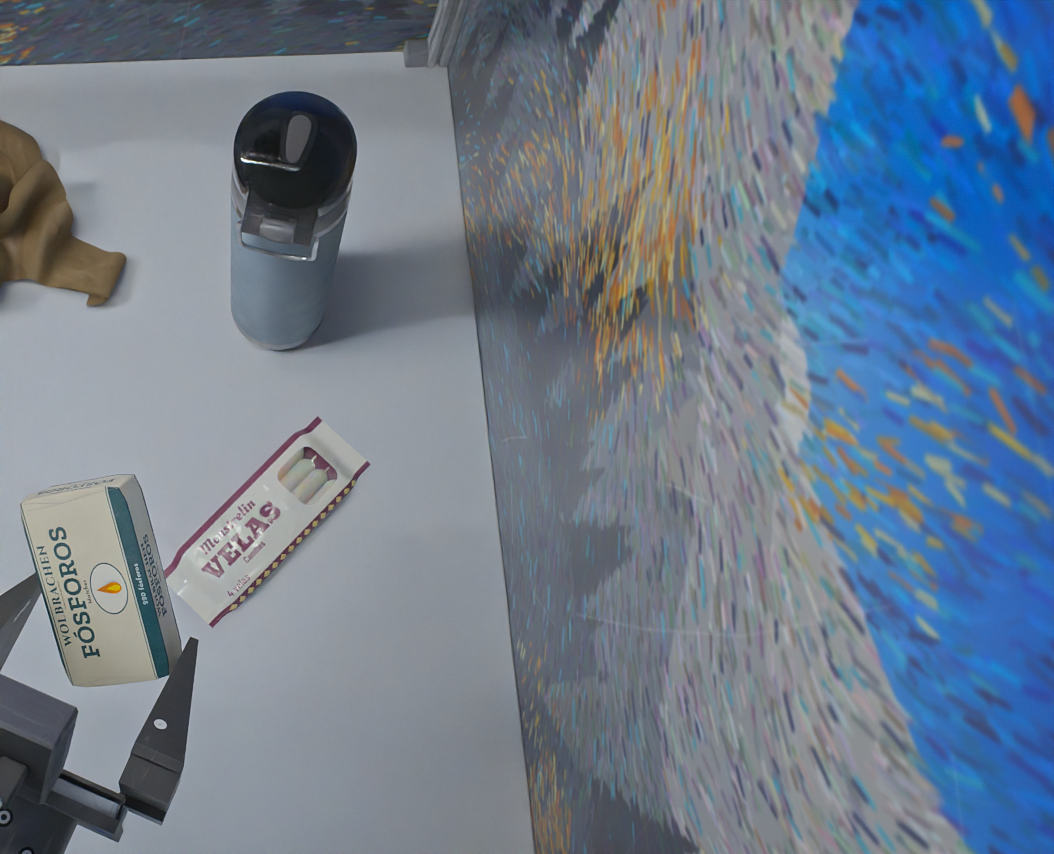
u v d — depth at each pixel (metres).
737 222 0.434
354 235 0.881
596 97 0.581
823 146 0.372
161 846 0.760
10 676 0.790
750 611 0.437
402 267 0.874
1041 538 0.281
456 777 0.773
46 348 0.855
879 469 0.349
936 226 0.316
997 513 0.297
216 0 0.850
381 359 0.853
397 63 0.922
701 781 0.489
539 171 0.684
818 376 0.381
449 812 0.767
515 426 0.763
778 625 0.416
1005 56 0.286
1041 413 0.279
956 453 0.312
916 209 0.325
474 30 0.827
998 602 0.298
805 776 0.401
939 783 0.326
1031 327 0.282
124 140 0.902
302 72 0.919
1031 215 0.280
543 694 0.725
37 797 0.412
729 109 0.436
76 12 0.856
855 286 0.357
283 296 0.740
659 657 0.530
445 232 0.882
